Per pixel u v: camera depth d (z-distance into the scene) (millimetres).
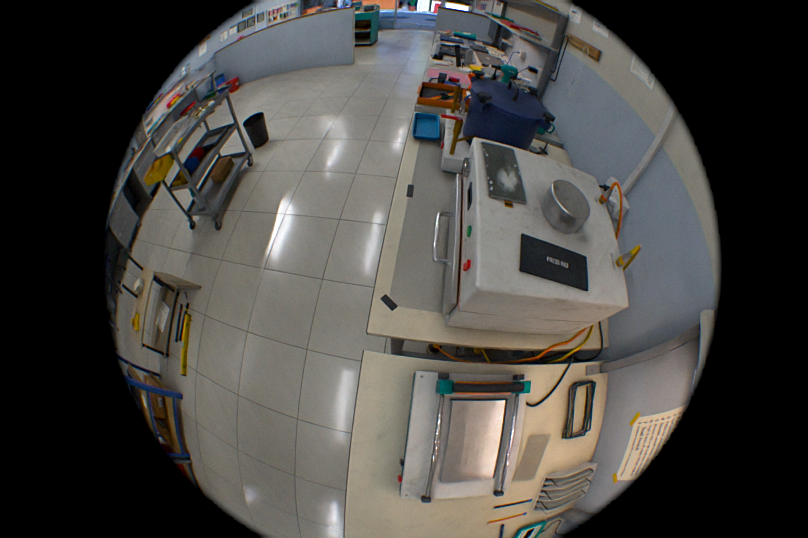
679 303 301
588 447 437
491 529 329
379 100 2250
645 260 467
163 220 1515
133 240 1379
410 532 333
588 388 511
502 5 1409
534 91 621
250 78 2681
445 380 428
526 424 486
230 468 812
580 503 302
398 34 3883
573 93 718
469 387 410
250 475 834
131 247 1340
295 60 2566
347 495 384
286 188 1687
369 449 449
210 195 1495
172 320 1177
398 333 568
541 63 1025
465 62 1266
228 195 1648
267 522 616
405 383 522
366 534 318
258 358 1197
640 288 480
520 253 381
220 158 1654
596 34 358
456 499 394
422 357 1154
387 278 620
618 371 496
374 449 451
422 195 731
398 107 2198
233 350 1190
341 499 882
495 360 1164
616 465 289
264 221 1562
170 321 1128
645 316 438
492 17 1219
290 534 603
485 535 316
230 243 1475
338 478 953
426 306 599
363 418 481
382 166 1814
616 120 526
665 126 261
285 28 1887
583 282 366
